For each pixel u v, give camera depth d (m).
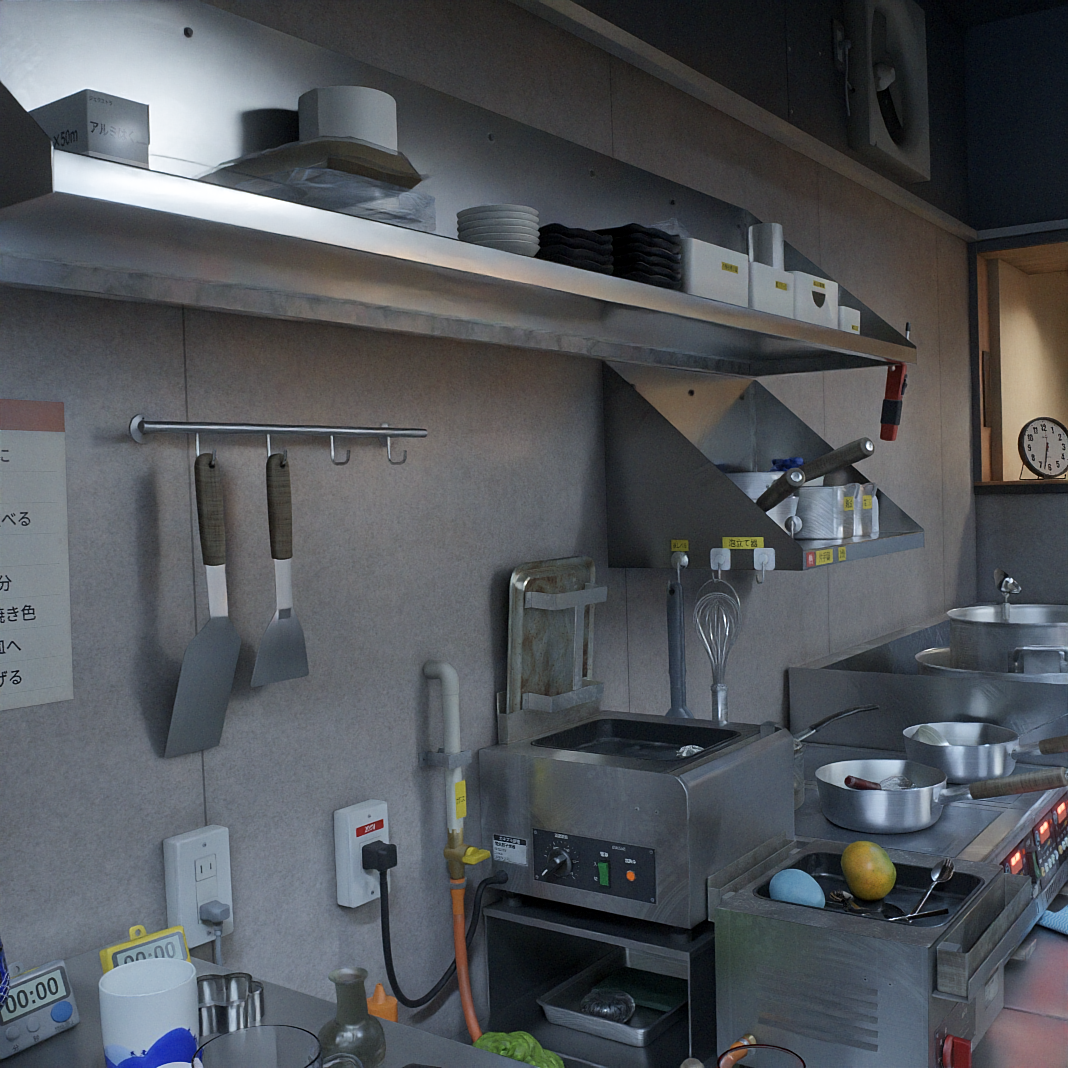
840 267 2.876
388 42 1.570
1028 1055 1.546
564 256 1.370
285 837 1.421
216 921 1.270
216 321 1.339
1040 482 3.691
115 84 1.226
